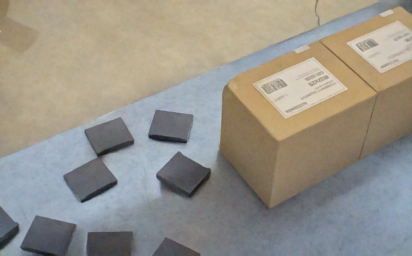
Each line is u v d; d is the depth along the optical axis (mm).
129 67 972
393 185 611
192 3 1086
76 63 977
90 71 965
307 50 599
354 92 561
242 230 573
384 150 641
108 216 581
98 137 637
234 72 717
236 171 620
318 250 560
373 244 565
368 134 604
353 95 559
